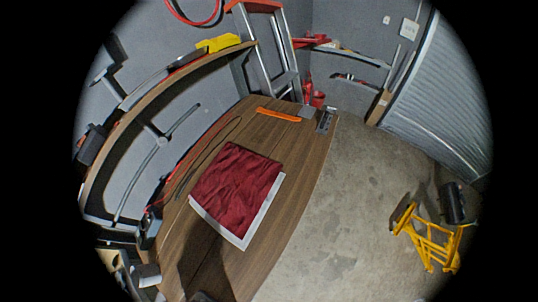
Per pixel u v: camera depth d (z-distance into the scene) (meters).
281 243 0.211
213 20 0.226
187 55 0.176
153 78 0.128
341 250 0.706
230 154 0.345
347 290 0.475
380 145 1.253
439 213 0.577
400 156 1.131
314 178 0.292
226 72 0.431
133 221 0.185
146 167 0.248
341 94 1.460
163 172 0.323
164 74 0.147
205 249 0.195
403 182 0.940
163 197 0.268
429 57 0.368
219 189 0.283
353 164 1.145
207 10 0.178
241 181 0.295
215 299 0.116
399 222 0.652
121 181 0.154
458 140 0.520
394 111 1.097
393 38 0.523
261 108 0.459
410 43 0.436
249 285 0.152
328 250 0.724
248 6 0.245
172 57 0.200
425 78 0.547
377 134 1.359
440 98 0.525
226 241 0.212
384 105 1.084
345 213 0.884
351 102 1.469
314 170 0.304
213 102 0.450
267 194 0.273
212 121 0.490
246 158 0.334
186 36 0.194
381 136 1.336
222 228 0.227
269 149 0.352
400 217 0.697
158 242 0.179
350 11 0.540
